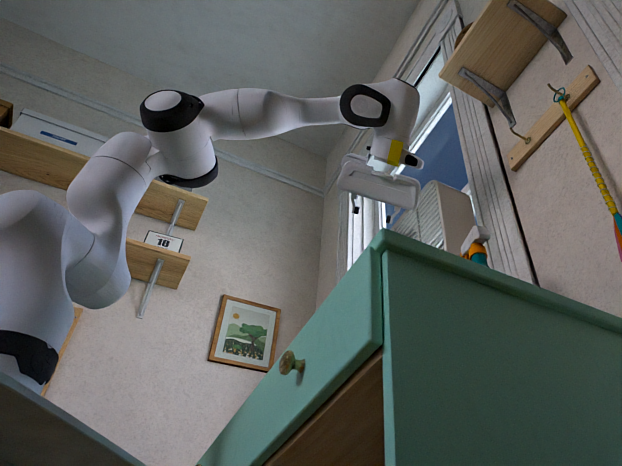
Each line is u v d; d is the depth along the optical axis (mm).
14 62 2252
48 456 696
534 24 1263
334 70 2649
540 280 1065
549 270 1052
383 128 1159
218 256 2206
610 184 983
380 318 554
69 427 642
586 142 1081
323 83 2698
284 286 2299
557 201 1100
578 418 620
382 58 2620
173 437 1685
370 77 2692
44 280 796
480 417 533
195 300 2023
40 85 2233
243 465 771
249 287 2195
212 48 2521
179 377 1811
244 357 1977
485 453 508
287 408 681
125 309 1853
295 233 2536
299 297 2307
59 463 716
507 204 1218
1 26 2338
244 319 2076
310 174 2879
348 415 630
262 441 729
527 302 712
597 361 717
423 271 627
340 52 2581
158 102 997
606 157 1016
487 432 526
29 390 587
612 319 788
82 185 933
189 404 1774
